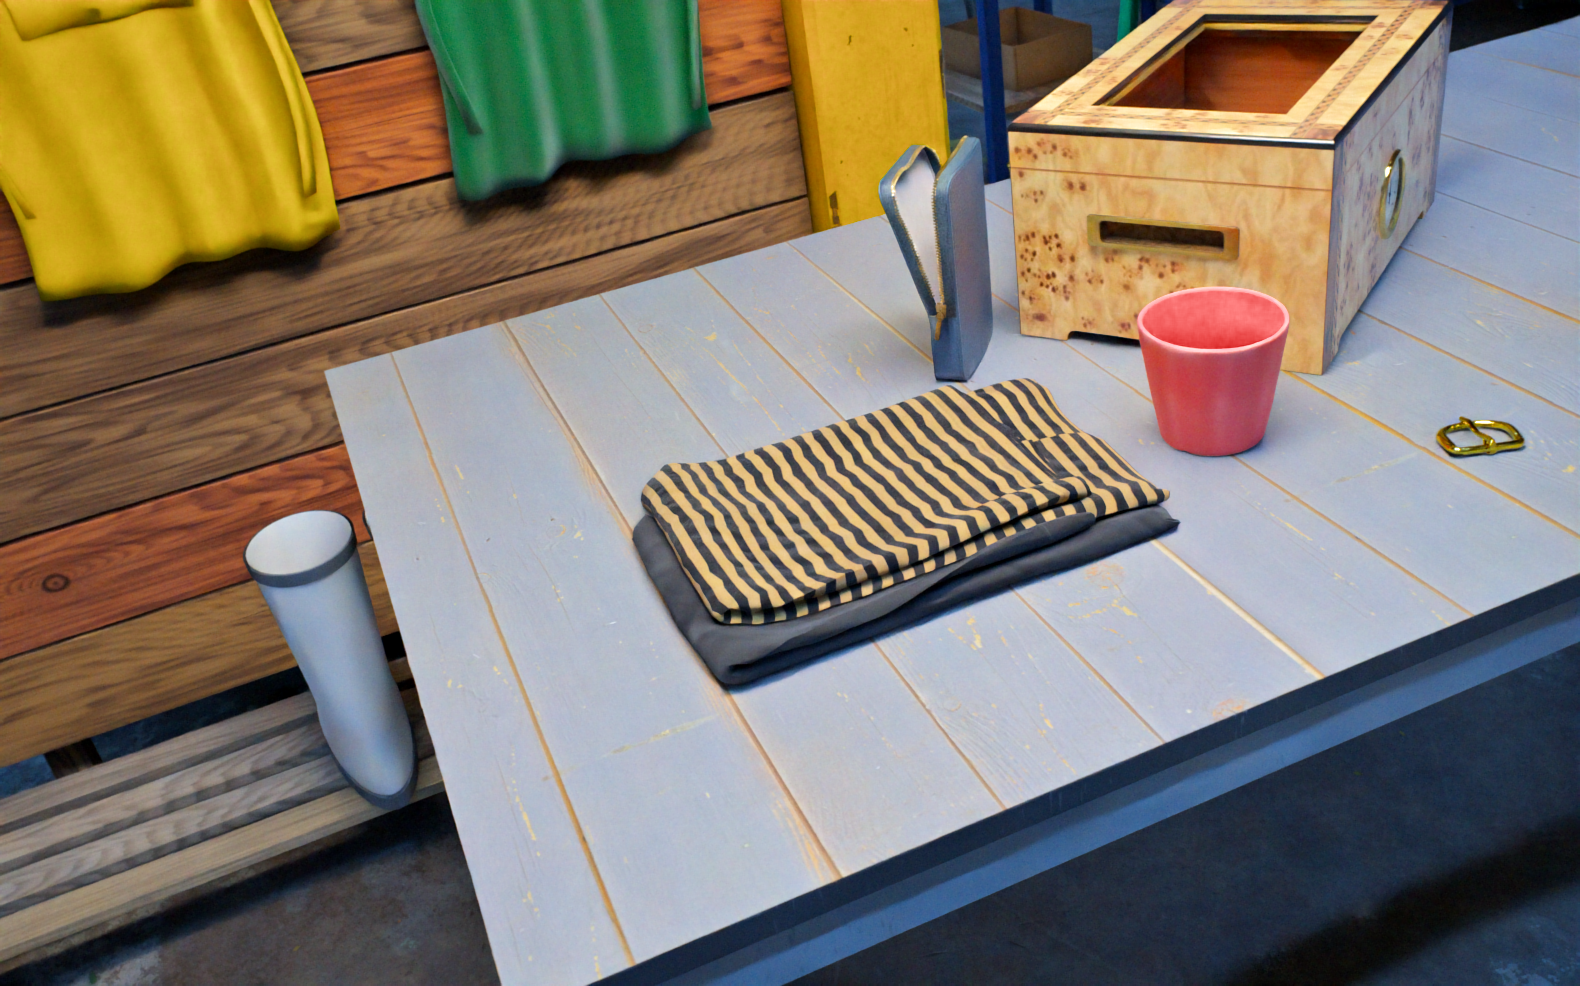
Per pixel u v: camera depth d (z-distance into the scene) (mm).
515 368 1368
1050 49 3269
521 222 1854
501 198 1830
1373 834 1671
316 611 1587
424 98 1741
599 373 1335
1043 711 858
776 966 791
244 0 1595
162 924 1800
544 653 973
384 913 1766
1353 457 1050
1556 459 1015
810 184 1990
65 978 1745
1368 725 906
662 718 898
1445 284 1266
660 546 1026
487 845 822
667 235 1949
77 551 1802
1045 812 808
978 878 825
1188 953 1562
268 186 1657
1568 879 1584
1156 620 918
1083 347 1254
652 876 785
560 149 1802
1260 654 877
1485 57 1770
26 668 1838
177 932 1785
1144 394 1169
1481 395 1100
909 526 1010
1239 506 1015
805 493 1067
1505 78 1696
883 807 807
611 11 1756
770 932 763
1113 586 954
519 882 794
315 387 1836
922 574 975
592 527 1103
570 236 1889
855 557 986
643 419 1245
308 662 1630
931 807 802
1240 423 1053
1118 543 981
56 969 1760
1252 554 965
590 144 1796
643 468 1172
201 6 1552
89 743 1992
